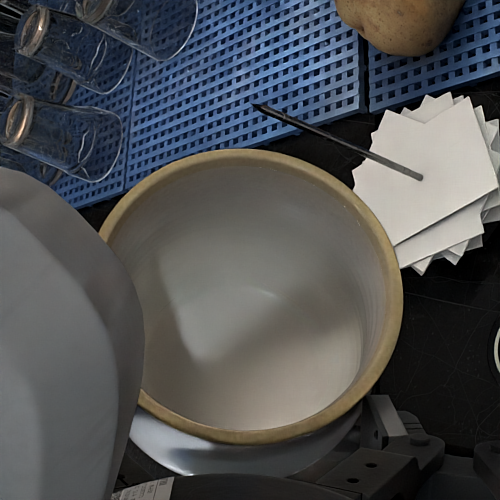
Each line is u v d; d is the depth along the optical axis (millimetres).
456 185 432
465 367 443
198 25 668
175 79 675
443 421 446
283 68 583
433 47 463
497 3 470
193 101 651
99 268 58
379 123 521
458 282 457
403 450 188
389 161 429
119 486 154
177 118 664
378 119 523
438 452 187
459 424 438
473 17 471
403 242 453
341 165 538
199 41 666
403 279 485
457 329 451
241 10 635
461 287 455
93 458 51
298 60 573
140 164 693
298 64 574
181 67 673
